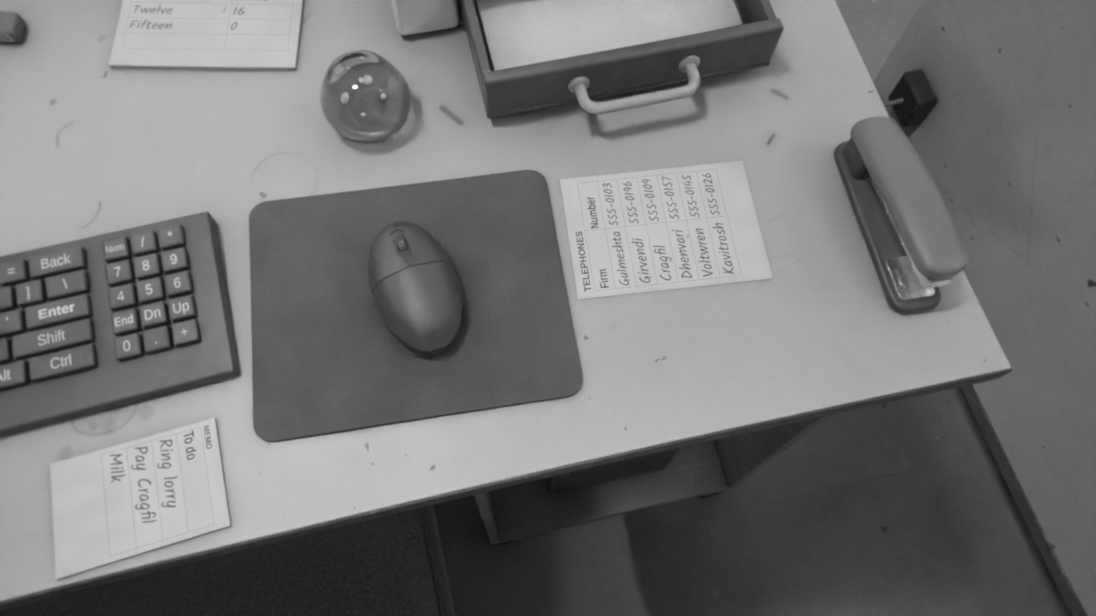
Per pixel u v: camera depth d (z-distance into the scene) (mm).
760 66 667
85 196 627
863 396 572
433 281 563
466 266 604
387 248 574
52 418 550
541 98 637
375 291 572
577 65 614
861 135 607
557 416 564
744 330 591
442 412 560
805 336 589
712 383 575
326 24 696
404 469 548
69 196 627
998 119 1055
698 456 1202
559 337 583
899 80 1193
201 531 529
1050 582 1255
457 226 617
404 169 641
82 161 639
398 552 818
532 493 1177
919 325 594
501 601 1231
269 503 539
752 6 661
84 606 786
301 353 576
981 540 1277
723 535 1273
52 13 694
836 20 703
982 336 591
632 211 628
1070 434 1048
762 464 1035
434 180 637
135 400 560
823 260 614
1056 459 1083
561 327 586
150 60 672
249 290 599
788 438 916
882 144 597
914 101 1168
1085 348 993
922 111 1179
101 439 555
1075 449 1046
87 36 686
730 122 662
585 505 1172
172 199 627
